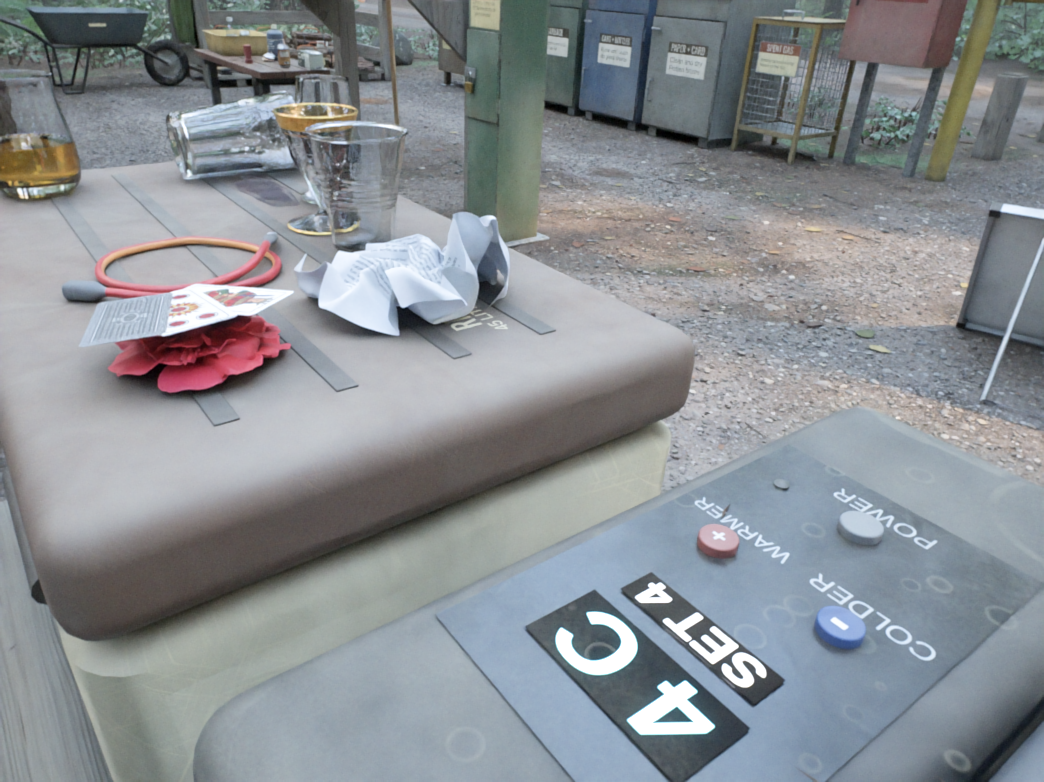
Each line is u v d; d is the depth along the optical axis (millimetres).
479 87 2985
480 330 524
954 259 3275
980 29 4161
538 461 482
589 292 594
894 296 2863
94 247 637
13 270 588
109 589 340
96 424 402
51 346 479
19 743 685
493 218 512
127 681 372
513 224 3208
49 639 788
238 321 455
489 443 447
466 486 451
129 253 623
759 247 3330
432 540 459
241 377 453
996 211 2147
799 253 3275
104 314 447
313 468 387
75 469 367
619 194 4038
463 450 437
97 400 424
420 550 453
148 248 636
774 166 4772
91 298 537
